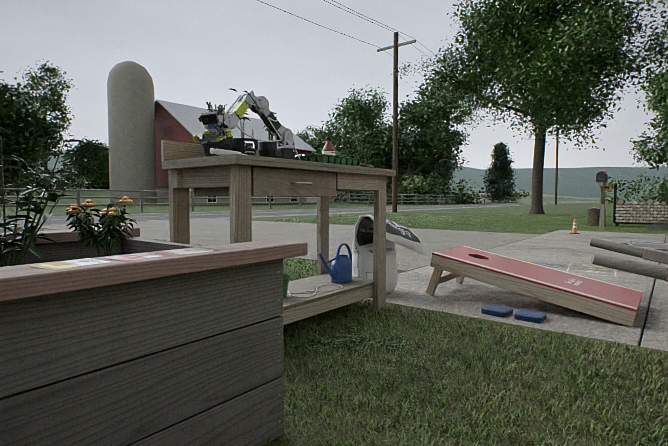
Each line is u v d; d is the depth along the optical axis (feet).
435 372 5.696
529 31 57.001
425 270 13.782
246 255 3.449
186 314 3.299
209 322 3.466
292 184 6.680
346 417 4.444
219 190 6.498
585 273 13.236
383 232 8.820
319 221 9.637
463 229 32.033
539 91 50.773
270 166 6.152
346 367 5.864
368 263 9.959
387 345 6.523
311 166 6.777
